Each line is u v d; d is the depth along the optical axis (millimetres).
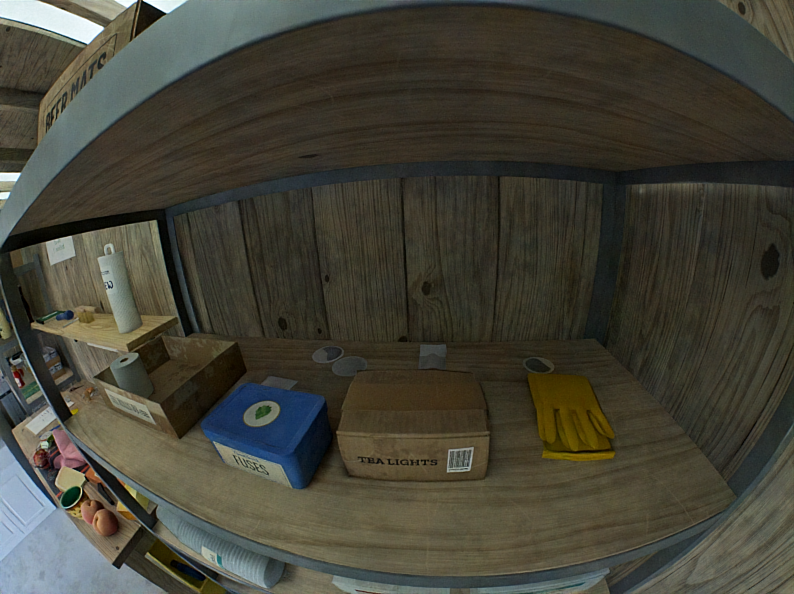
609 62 89
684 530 129
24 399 591
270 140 237
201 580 724
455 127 249
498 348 531
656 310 378
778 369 127
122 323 548
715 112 88
